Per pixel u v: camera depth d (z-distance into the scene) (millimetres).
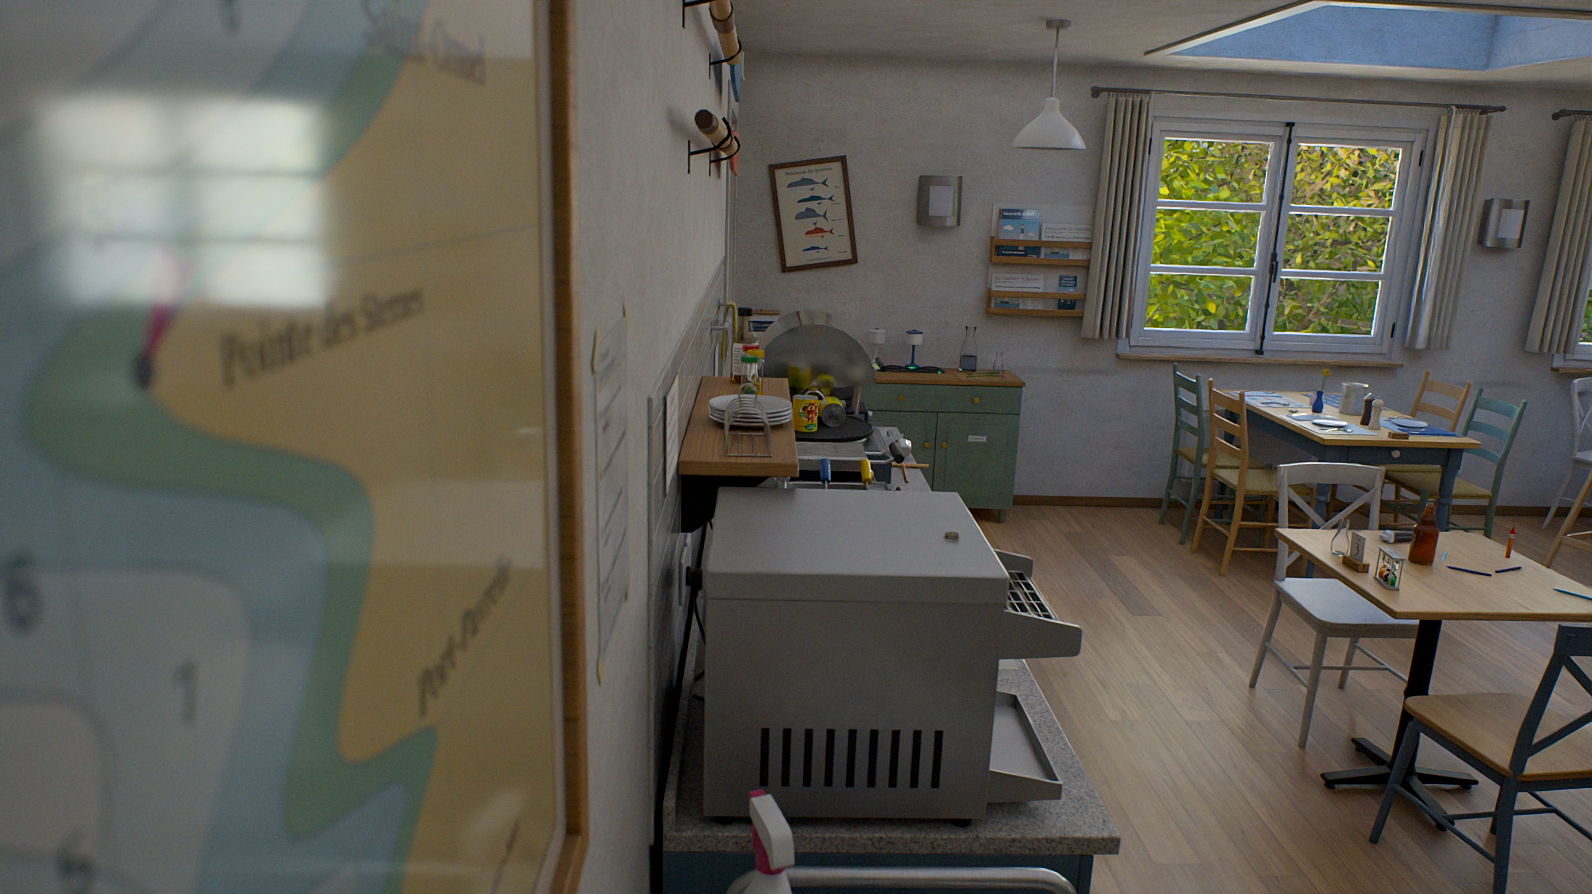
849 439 3179
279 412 276
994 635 1429
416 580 393
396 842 377
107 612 203
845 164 5697
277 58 269
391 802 370
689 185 1983
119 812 208
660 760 1565
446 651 434
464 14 436
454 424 438
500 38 496
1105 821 1537
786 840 1151
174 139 222
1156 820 3113
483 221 475
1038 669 4079
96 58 195
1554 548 5341
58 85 185
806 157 5702
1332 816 3158
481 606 489
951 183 5667
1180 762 3439
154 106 215
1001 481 5755
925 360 5993
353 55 319
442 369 419
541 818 644
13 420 176
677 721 1691
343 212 315
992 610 1420
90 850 199
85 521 196
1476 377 6126
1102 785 3290
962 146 5715
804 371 3517
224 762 251
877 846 1491
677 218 1719
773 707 1444
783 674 1433
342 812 325
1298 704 3861
